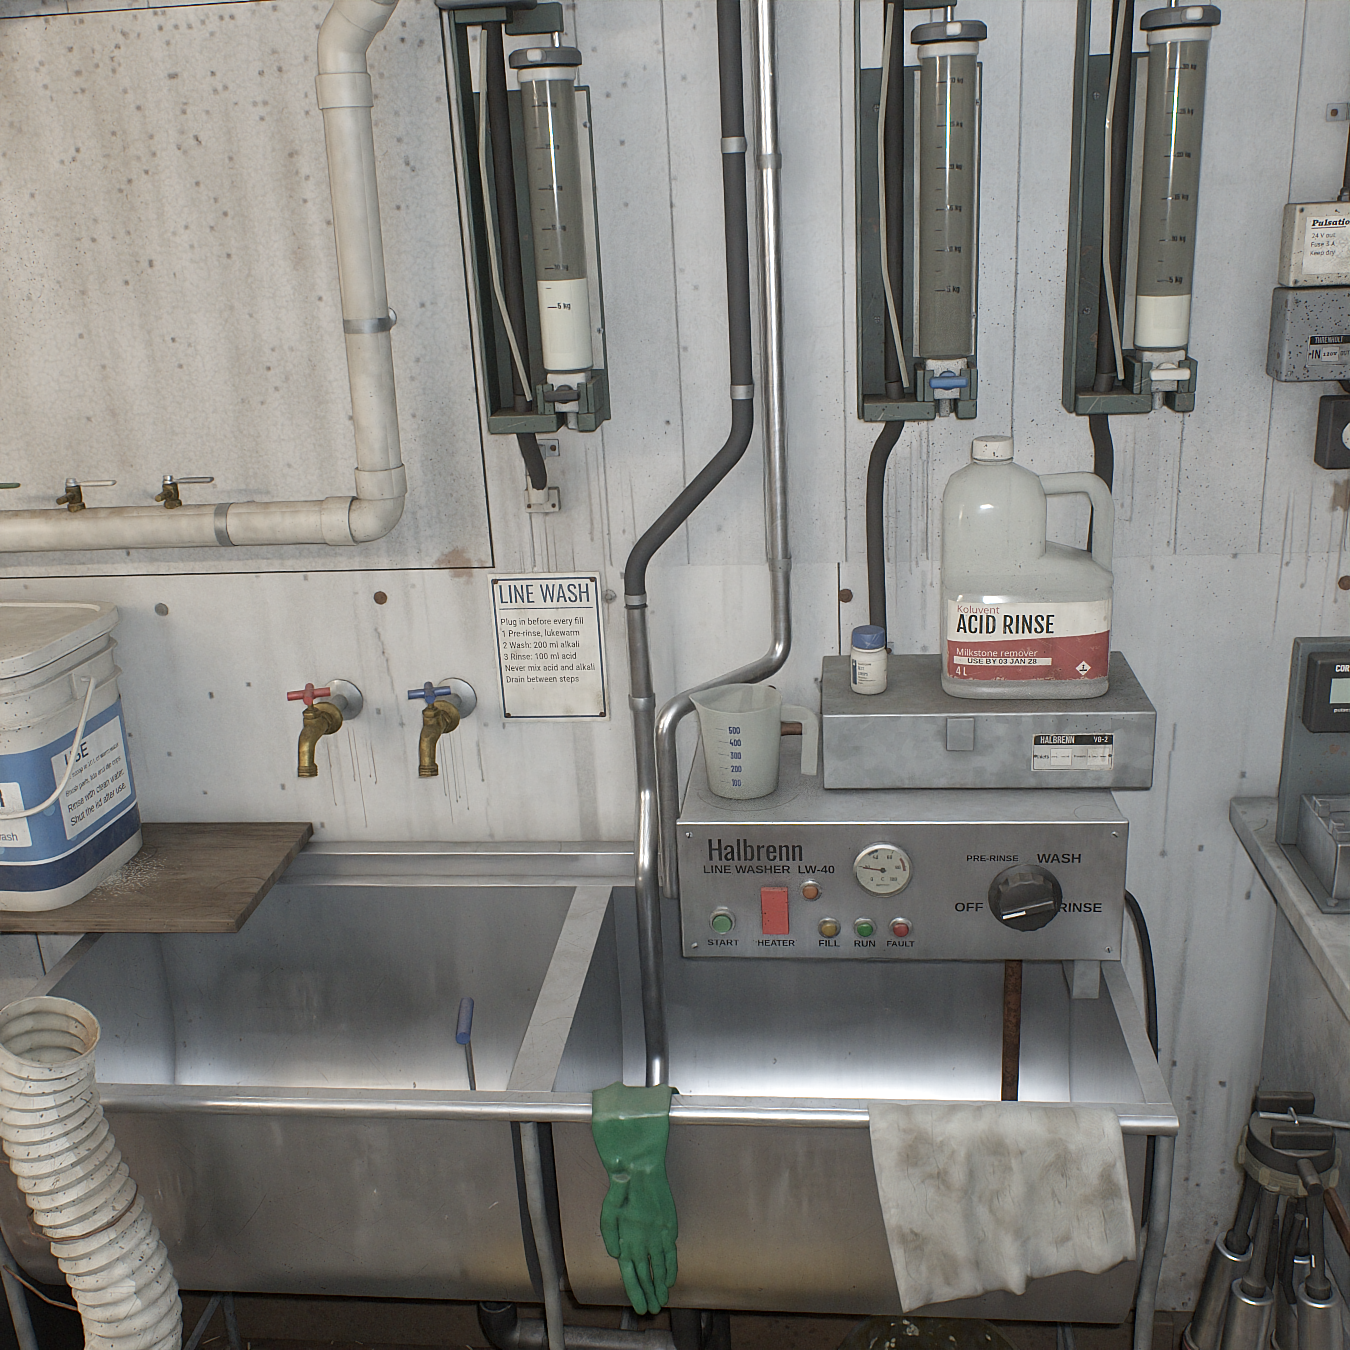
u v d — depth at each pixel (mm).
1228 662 1843
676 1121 1491
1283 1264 1587
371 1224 1611
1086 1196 1451
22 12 1726
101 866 1901
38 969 2190
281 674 1984
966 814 1588
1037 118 1651
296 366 1836
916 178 1624
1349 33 1590
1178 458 1763
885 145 1578
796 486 1822
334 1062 2083
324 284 1797
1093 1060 1771
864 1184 1526
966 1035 1980
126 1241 1482
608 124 1700
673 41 1663
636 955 1997
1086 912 1584
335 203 1667
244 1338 2365
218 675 1994
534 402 1755
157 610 1968
